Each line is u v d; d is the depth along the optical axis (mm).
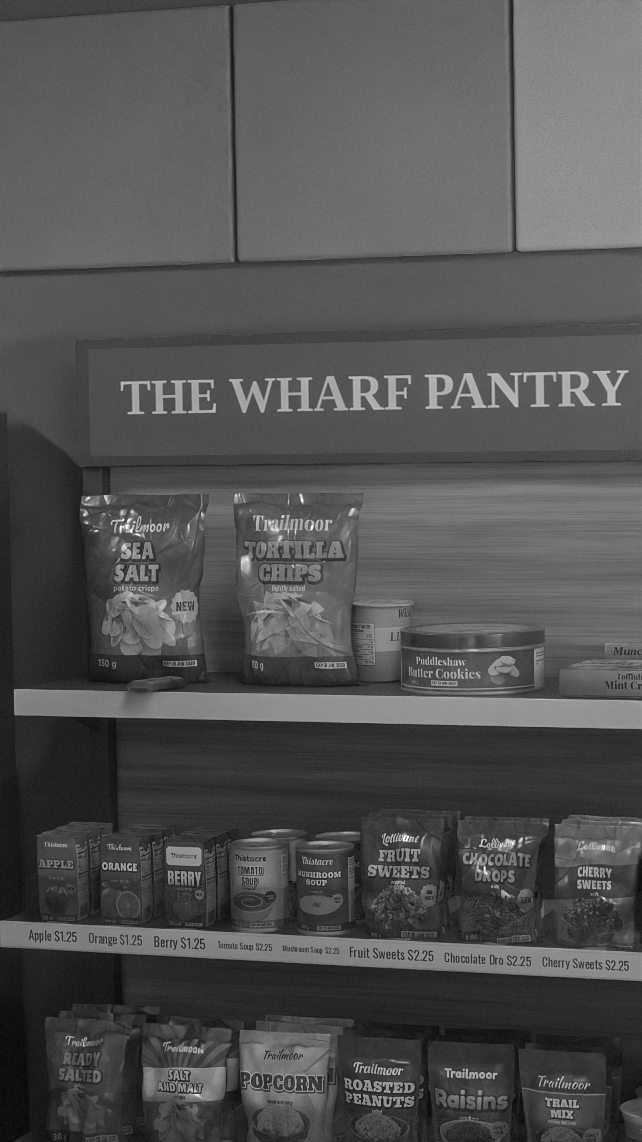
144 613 3556
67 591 3828
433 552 3609
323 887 3347
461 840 3306
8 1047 3814
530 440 3508
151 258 3727
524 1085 3287
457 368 3534
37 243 3782
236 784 3724
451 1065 3323
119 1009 3585
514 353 3507
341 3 3613
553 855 3581
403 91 3593
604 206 3513
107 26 3727
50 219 3774
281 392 3617
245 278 3709
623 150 3500
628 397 3461
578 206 3524
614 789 3548
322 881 3347
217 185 3688
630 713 3253
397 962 3307
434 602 3613
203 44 3682
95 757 3759
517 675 3369
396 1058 3344
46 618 3842
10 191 3791
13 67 3777
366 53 3606
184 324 3743
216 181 3688
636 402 3458
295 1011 3717
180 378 3664
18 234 3791
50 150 3767
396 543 3625
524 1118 3389
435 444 3551
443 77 3573
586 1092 3253
